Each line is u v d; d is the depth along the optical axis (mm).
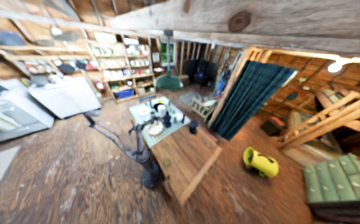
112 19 1839
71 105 2140
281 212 1339
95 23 2062
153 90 3688
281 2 262
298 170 1870
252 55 1568
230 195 1425
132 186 1374
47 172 1388
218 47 4303
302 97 2875
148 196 1309
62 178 1354
